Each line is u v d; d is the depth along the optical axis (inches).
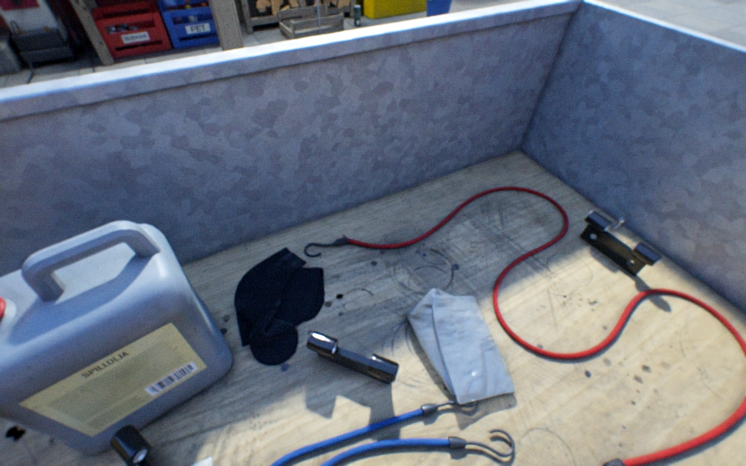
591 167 28.03
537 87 29.06
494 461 16.56
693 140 21.58
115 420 15.64
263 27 114.04
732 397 18.58
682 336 20.91
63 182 17.38
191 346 15.80
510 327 21.23
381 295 22.69
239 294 22.55
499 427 17.54
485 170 31.68
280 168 22.73
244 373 19.25
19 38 86.31
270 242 25.69
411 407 18.14
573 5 24.50
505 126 30.56
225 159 20.54
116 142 17.28
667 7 132.25
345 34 19.25
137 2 104.84
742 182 20.18
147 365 14.77
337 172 25.20
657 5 133.88
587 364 19.73
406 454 16.72
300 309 21.75
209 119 18.60
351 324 21.29
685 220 23.36
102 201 18.89
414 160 28.10
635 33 22.46
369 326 21.21
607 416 17.91
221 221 23.38
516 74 26.91
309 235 26.18
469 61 23.99
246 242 25.68
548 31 25.48
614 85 24.56
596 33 24.51
